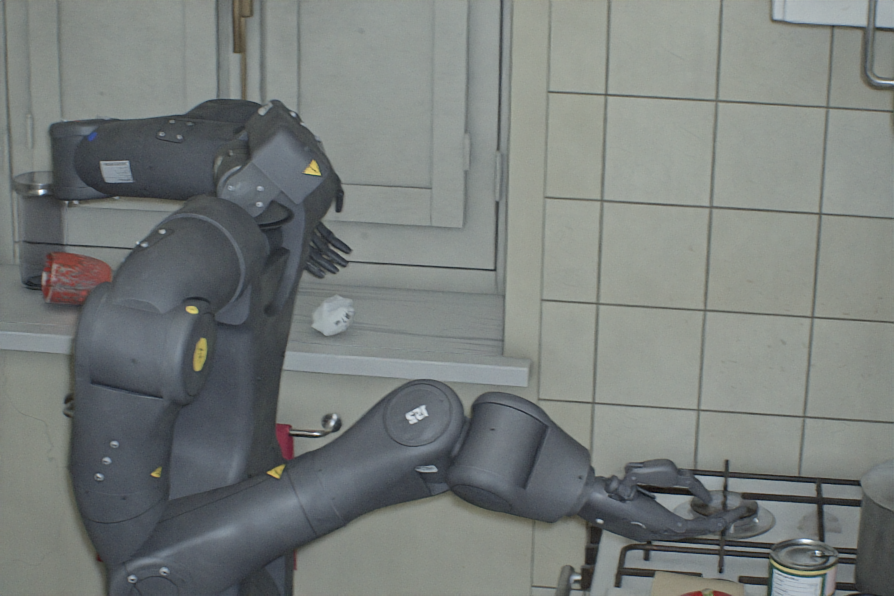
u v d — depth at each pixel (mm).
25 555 2955
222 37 2940
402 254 3004
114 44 2957
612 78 2580
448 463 1801
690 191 2611
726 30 2535
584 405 2730
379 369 2717
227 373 1857
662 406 2713
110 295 1657
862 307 2623
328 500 1784
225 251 1732
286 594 2070
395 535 2842
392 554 2853
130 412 1663
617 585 2328
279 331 1924
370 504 1803
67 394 2854
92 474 1707
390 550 2851
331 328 2779
